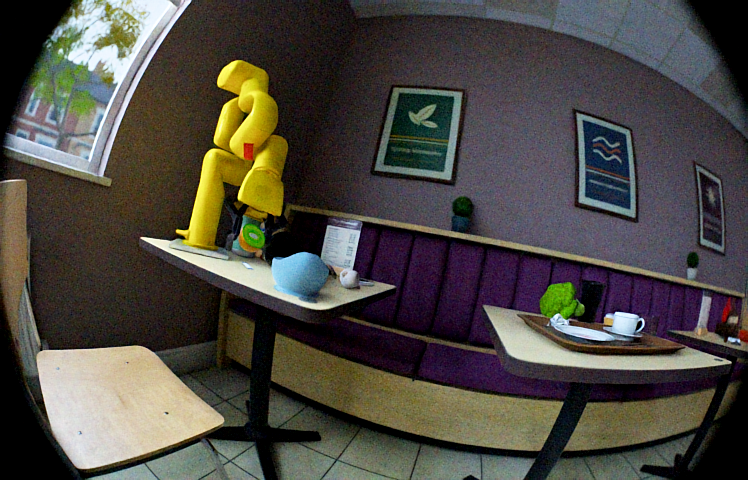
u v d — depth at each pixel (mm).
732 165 850
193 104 955
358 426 1130
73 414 153
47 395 123
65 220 472
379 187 1804
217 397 1010
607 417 761
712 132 971
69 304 491
